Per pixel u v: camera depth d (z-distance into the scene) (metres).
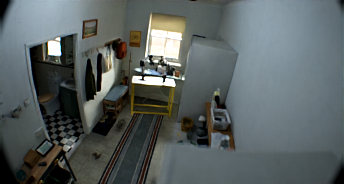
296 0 0.720
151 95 4.689
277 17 0.991
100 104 3.470
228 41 2.568
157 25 3.961
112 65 3.795
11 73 1.053
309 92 0.608
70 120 3.225
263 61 1.210
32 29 1.242
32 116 1.444
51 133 2.691
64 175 1.895
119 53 3.791
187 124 2.392
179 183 0.285
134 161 2.657
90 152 2.600
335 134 0.381
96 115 3.328
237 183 0.291
